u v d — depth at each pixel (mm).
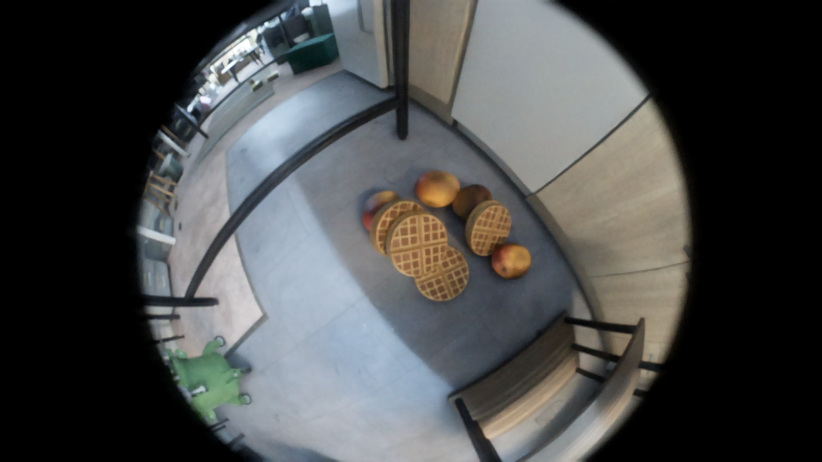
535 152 402
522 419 400
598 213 315
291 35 754
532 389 438
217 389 209
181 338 333
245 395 359
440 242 494
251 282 517
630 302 271
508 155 501
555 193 428
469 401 435
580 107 198
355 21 356
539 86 246
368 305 529
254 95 833
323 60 831
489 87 360
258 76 977
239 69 1234
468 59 324
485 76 338
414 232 448
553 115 275
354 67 702
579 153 279
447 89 483
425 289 512
